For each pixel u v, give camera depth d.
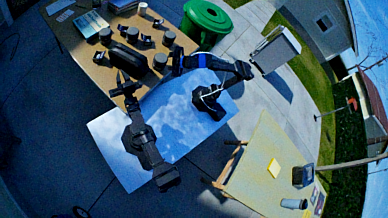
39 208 0.721
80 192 1.027
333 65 7.261
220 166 1.684
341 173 2.726
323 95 4.076
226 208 1.542
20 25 0.976
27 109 0.962
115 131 0.799
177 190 1.415
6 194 0.400
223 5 2.940
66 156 1.075
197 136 0.992
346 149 3.019
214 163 1.667
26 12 1.038
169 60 0.962
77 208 0.898
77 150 1.145
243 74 0.708
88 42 0.767
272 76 2.709
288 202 0.885
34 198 0.732
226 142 1.761
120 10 0.894
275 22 4.061
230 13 2.911
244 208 1.627
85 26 0.736
